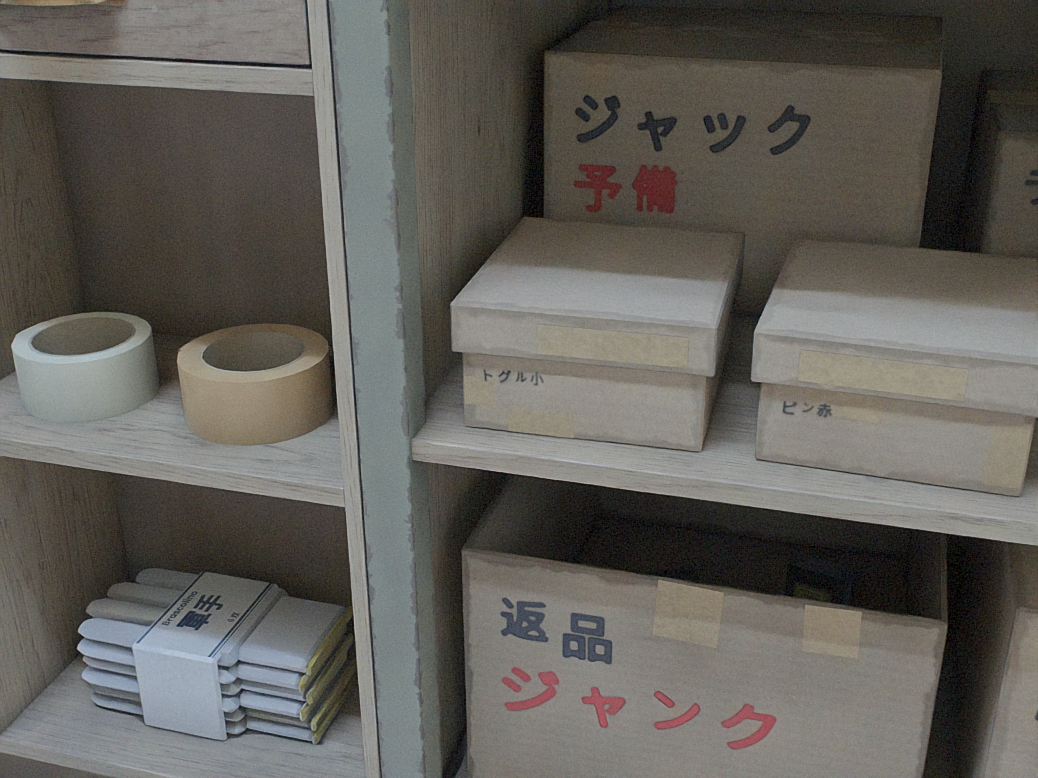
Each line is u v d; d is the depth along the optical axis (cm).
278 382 89.4
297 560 116.5
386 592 87.7
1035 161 90.7
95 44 76.7
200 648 103.3
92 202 106.7
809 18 112.0
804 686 87.6
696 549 131.6
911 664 84.4
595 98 98.4
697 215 99.7
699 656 89.1
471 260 94.4
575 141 100.3
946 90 119.3
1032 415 72.2
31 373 93.5
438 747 96.4
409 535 85.0
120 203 106.0
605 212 102.0
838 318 77.1
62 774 108.3
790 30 106.0
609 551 131.4
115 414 95.3
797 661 86.9
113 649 106.0
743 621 86.8
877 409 75.6
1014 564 85.3
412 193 77.6
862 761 88.8
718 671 89.1
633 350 78.1
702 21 110.9
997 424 73.6
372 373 80.6
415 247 79.2
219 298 107.0
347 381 81.4
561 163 101.4
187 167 102.7
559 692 94.0
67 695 111.4
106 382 94.0
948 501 74.8
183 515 118.2
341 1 71.0
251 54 74.0
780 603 85.4
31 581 108.4
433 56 81.8
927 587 98.9
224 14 73.5
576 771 96.7
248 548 117.6
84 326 100.6
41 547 109.2
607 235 92.2
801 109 94.0
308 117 97.8
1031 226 92.6
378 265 77.2
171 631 105.5
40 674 111.2
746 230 99.0
